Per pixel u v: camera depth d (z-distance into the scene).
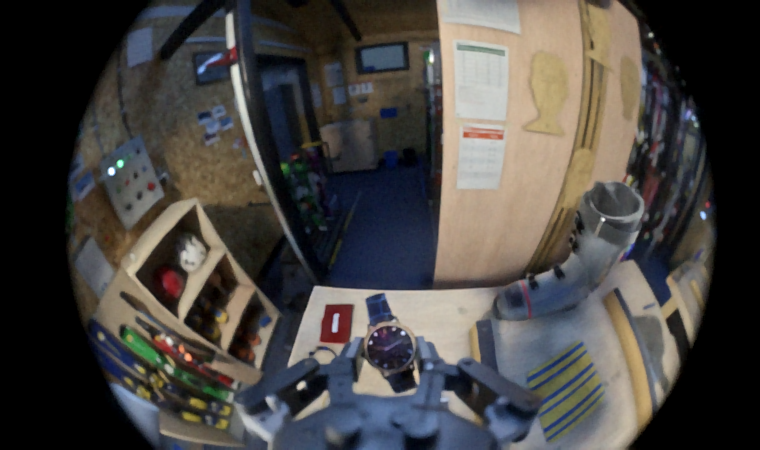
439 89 1.669
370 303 0.148
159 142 0.581
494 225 0.930
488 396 0.062
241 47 0.470
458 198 0.857
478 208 0.879
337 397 0.059
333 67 2.691
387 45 2.480
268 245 1.883
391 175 3.312
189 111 0.769
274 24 1.323
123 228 0.364
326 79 2.835
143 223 0.523
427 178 2.629
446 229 0.971
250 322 1.231
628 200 0.195
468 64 0.512
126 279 0.339
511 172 0.747
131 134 0.336
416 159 3.705
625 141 0.484
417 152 3.623
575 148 0.614
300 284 1.682
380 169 3.553
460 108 0.618
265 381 0.063
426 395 0.061
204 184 1.051
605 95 0.403
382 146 3.605
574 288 0.309
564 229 0.898
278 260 1.936
